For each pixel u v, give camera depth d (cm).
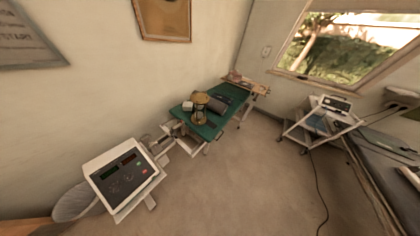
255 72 194.5
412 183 70.9
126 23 54.9
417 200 63.7
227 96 144.5
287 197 105.6
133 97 77.9
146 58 71.5
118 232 75.0
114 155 56.3
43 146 53.0
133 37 60.2
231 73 156.2
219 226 83.7
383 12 96.1
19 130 44.8
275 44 155.4
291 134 154.3
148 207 83.7
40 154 53.5
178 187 101.5
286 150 154.1
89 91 56.6
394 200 63.3
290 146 161.4
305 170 131.9
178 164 119.1
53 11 37.9
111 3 47.6
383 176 74.8
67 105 52.6
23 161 50.1
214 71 159.1
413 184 70.3
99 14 46.5
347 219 96.6
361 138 107.9
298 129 165.5
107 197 47.2
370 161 85.1
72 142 61.8
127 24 55.4
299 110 164.0
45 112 48.0
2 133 41.9
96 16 46.1
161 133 129.4
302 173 128.2
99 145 75.5
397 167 82.8
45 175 59.4
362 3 100.6
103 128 71.9
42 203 65.1
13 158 47.2
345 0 105.4
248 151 144.8
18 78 38.9
